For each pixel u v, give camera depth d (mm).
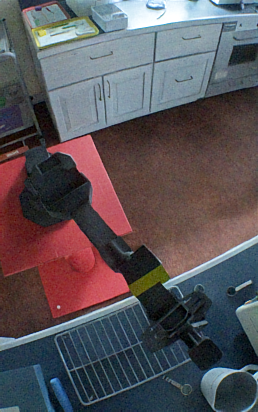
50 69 1444
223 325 689
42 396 552
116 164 1996
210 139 2113
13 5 1542
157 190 1890
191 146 2077
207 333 680
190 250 1679
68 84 1603
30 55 1929
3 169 1006
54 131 2159
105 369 638
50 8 1584
